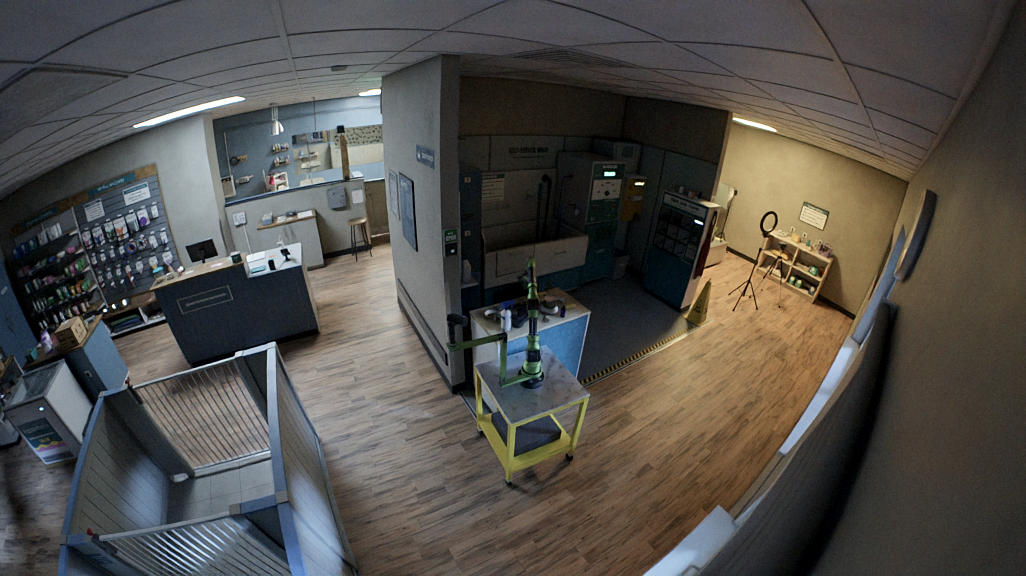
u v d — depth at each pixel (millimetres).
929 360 234
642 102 4351
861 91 698
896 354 419
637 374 3468
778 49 683
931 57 253
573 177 4305
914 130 758
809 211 5053
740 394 3223
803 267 5186
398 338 3718
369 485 2213
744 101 2120
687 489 2322
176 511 1536
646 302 4722
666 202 4229
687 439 2751
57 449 1146
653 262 4657
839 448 299
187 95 1379
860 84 639
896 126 864
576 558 1883
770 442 2661
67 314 2209
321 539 1336
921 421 180
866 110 890
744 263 6334
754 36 652
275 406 1531
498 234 4474
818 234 5023
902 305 577
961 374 139
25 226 1394
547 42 1326
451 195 2205
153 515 1280
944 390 161
